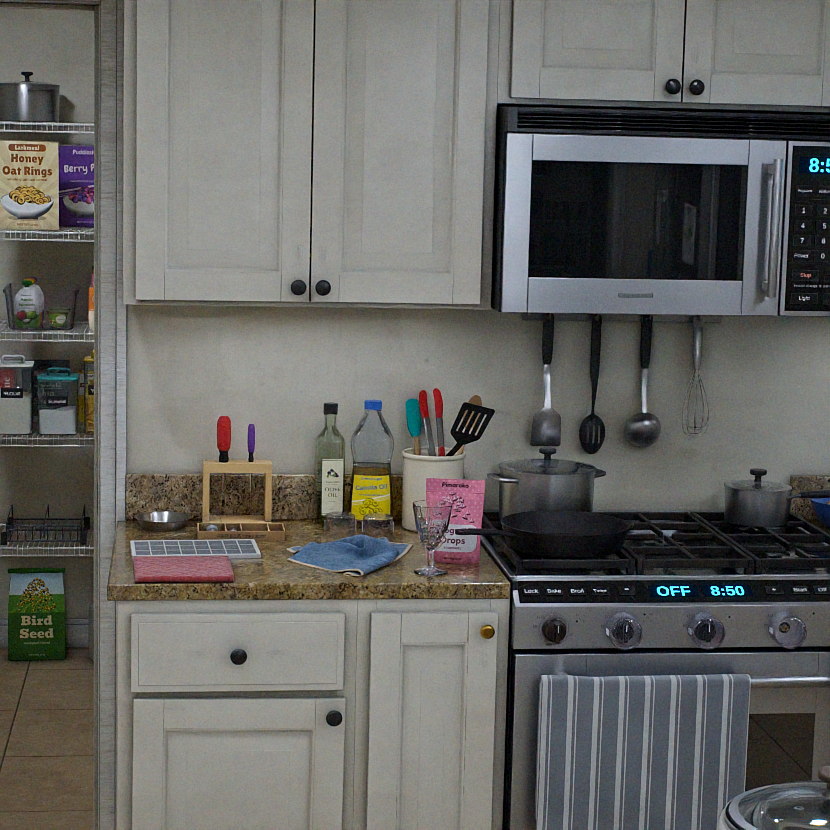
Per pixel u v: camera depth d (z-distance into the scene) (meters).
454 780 3.781
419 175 3.926
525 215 3.885
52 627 6.470
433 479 3.905
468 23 3.893
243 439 4.291
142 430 4.261
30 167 6.067
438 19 3.886
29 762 5.423
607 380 4.374
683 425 4.411
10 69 6.362
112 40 4.124
